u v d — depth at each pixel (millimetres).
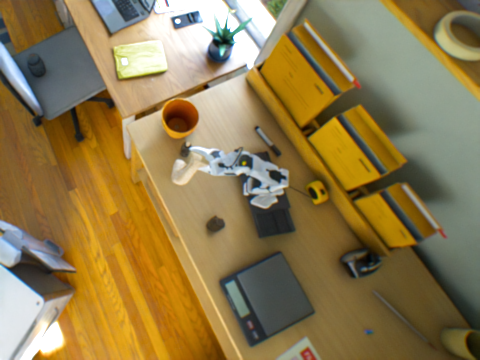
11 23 2747
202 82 1670
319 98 1185
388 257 1233
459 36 710
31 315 1154
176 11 1851
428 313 1161
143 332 1873
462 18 710
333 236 1263
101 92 2484
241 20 1871
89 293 1952
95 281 1977
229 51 1637
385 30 1057
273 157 1389
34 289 1298
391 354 1114
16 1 2840
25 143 2327
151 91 1652
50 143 2326
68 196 2178
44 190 2195
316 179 1351
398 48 1042
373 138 1114
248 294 1158
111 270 2001
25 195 2183
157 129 1443
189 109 1379
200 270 1220
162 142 1419
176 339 1858
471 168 982
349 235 1264
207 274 1214
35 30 2717
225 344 1597
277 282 1172
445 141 1021
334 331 1141
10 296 1177
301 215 1295
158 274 1990
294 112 1344
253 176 1030
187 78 1680
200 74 1689
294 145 1398
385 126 1193
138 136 1430
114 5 1852
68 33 2135
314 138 1293
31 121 2394
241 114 1468
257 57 1711
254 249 1247
